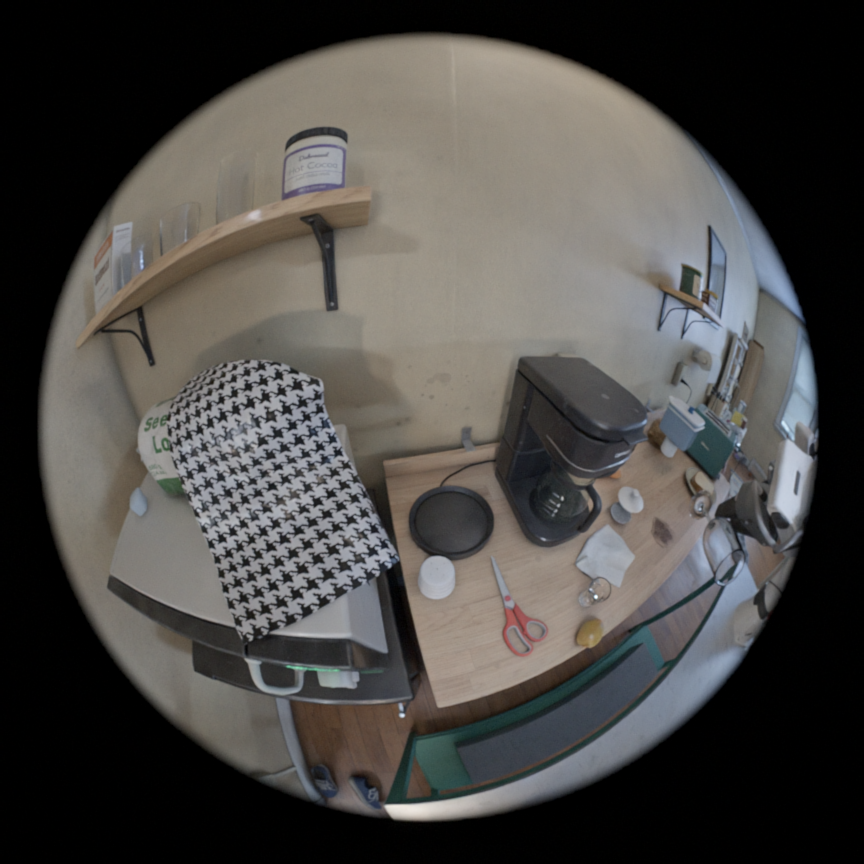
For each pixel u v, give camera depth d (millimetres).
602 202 331
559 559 424
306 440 261
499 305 471
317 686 230
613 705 306
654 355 660
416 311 446
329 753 297
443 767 256
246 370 228
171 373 351
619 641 703
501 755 260
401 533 492
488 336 508
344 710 549
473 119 205
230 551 192
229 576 169
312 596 174
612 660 554
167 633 209
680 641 484
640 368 677
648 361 668
